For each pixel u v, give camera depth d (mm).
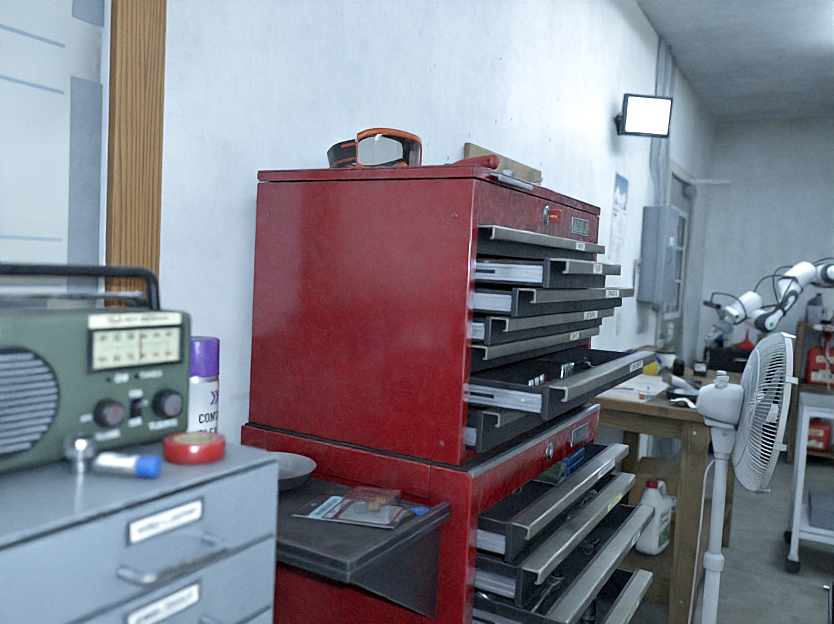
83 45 985
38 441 634
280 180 1205
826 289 5646
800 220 5723
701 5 3480
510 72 2229
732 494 3624
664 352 3688
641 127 3240
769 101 5256
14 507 551
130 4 1011
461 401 1044
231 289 1251
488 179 1060
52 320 640
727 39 3951
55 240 971
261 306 1234
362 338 1129
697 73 4634
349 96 1508
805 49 4052
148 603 601
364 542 909
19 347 613
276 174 1208
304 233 1182
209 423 1003
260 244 1231
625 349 3841
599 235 3236
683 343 5375
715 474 2036
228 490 674
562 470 1418
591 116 2994
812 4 3397
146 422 730
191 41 1133
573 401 1106
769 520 4096
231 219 1238
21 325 616
